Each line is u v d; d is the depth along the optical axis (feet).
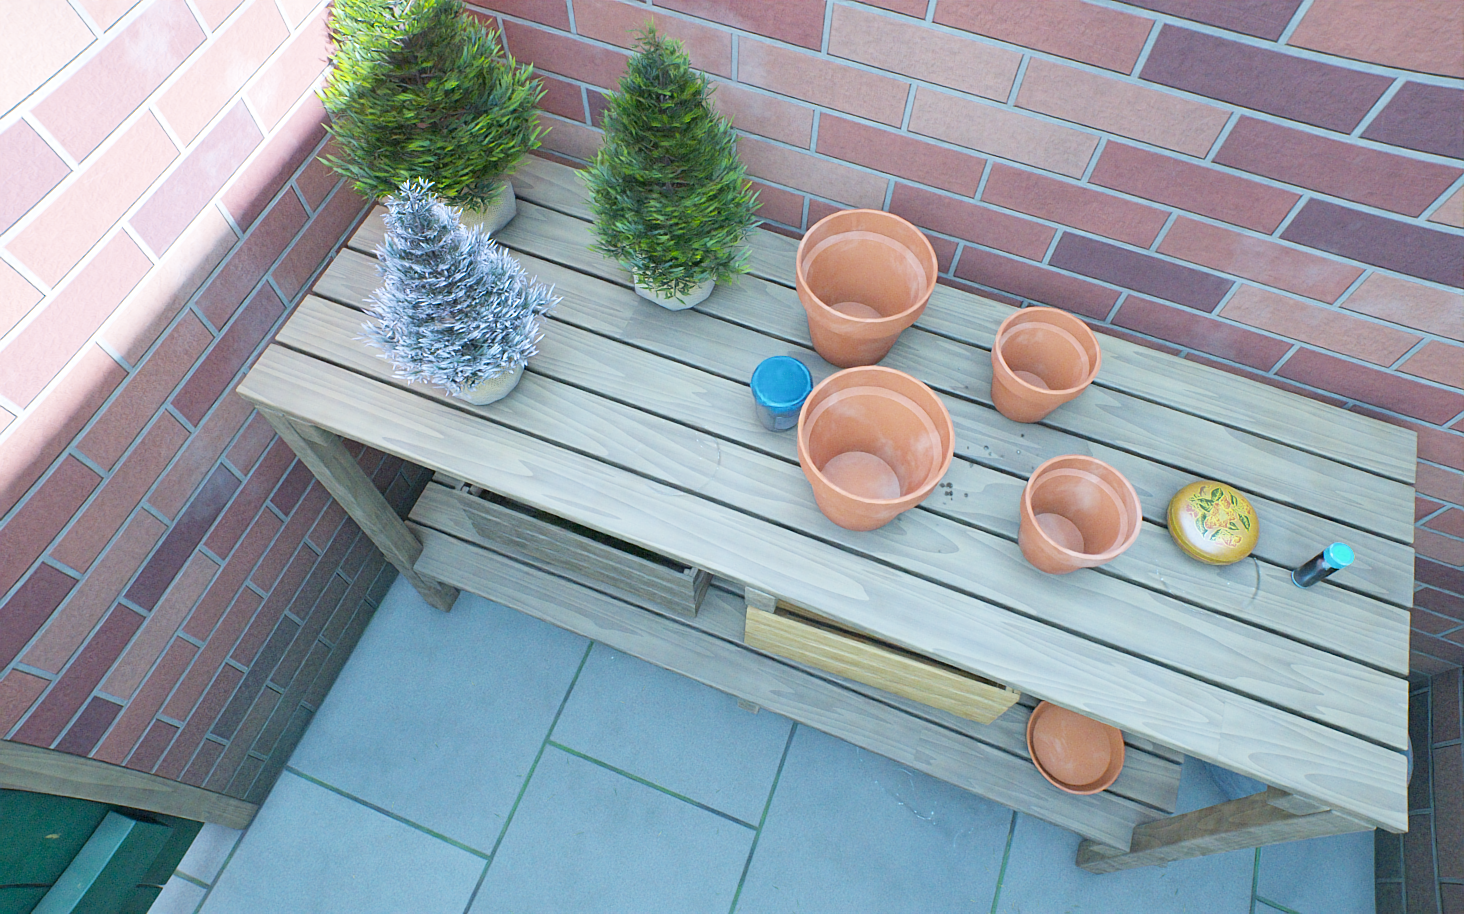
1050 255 3.977
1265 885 5.603
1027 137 3.522
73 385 3.438
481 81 3.647
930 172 3.836
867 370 3.419
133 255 3.499
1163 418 3.919
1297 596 3.558
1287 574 3.600
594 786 5.777
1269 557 3.634
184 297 3.801
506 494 3.718
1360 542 3.672
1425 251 3.310
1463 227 3.190
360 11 3.205
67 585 3.720
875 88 3.589
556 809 5.710
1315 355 3.900
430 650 6.155
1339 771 3.256
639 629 5.380
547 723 5.950
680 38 3.736
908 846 5.659
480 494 5.331
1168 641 3.463
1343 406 4.086
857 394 3.507
